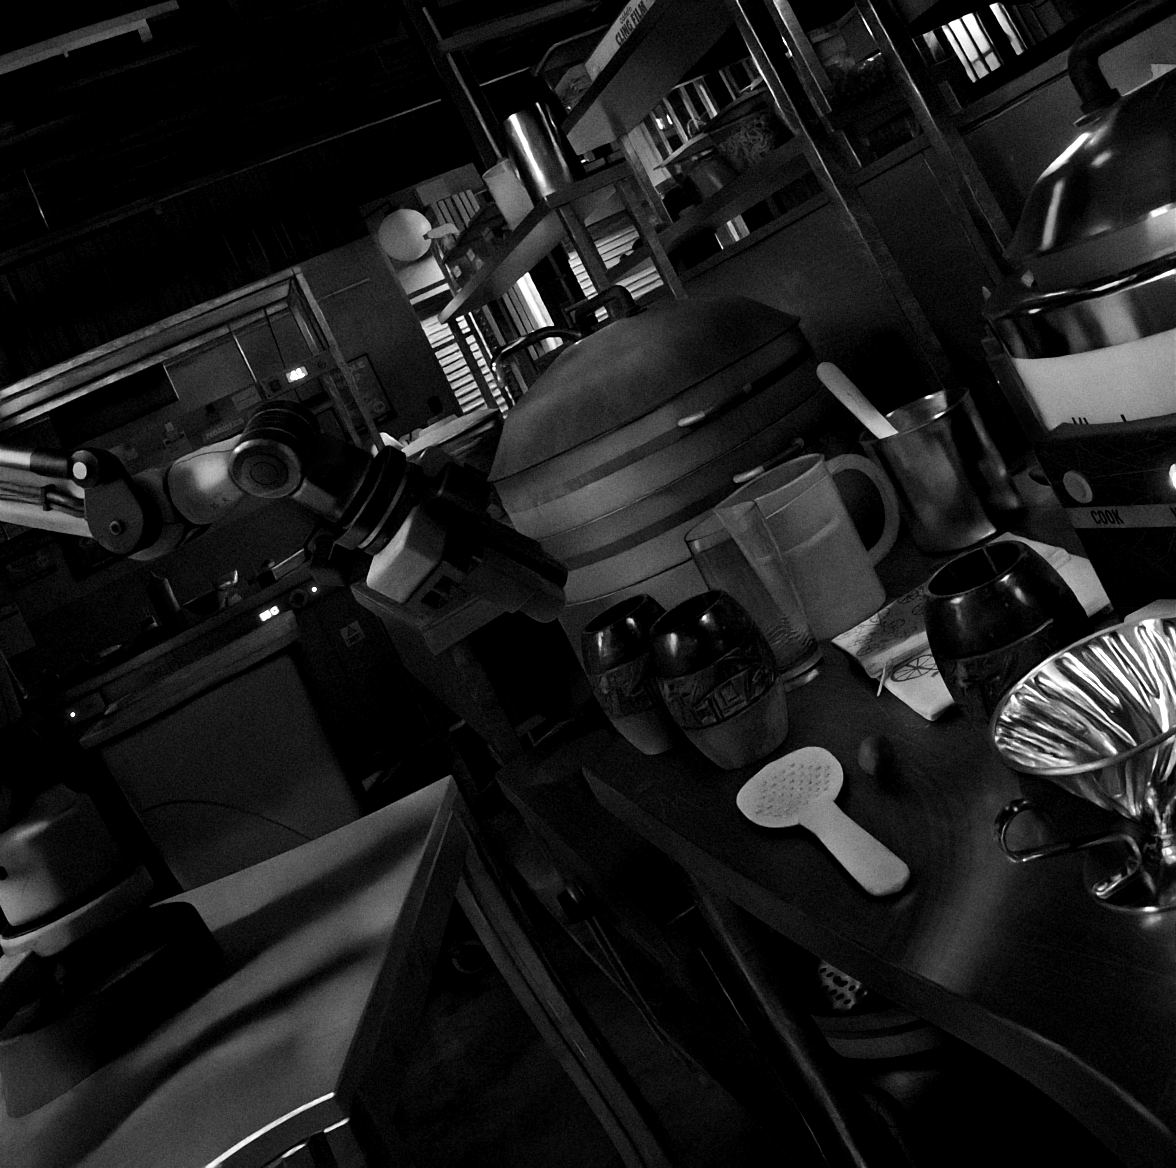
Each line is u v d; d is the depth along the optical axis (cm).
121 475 66.3
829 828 59.6
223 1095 54.5
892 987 47.3
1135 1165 33.4
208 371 697.9
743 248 178.9
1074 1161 90.3
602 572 122.9
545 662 176.8
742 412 122.9
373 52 641.8
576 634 129.9
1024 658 54.5
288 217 746.0
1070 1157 90.6
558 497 124.1
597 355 130.5
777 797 67.7
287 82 618.9
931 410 106.9
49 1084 64.9
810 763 69.6
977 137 123.1
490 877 94.6
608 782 85.1
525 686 182.2
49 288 683.2
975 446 97.0
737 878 62.2
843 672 83.4
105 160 653.7
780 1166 126.6
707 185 206.2
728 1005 96.9
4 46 468.7
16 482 70.6
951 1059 112.8
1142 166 51.8
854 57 150.7
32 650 618.7
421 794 97.4
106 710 245.2
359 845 90.9
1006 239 118.1
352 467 68.2
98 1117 59.7
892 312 112.4
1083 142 59.3
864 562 124.5
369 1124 52.1
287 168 756.5
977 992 40.8
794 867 59.3
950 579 61.6
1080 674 48.7
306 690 227.4
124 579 648.9
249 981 69.2
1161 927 38.6
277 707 223.7
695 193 211.1
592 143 262.4
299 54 461.0
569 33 863.7
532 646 177.2
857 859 55.2
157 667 359.0
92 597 639.7
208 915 87.2
